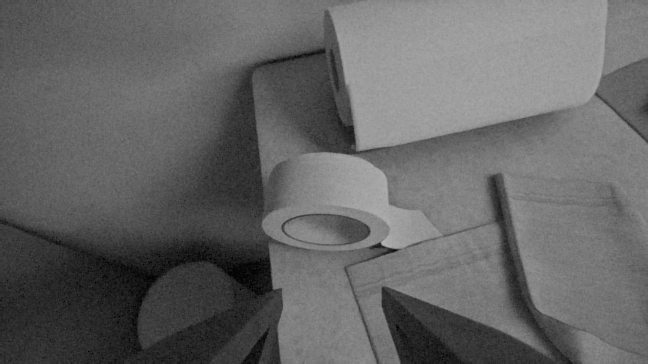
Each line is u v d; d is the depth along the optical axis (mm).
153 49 368
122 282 886
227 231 844
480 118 280
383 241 252
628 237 245
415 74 259
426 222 273
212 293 770
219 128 502
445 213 278
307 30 386
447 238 262
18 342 576
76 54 356
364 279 253
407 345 109
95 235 723
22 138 443
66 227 669
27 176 511
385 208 213
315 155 207
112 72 383
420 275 250
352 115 266
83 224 671
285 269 265
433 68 258
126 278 907
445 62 258
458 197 285
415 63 256
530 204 271
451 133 293
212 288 777
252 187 676
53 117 423
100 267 815
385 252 265
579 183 278
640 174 281
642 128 305
